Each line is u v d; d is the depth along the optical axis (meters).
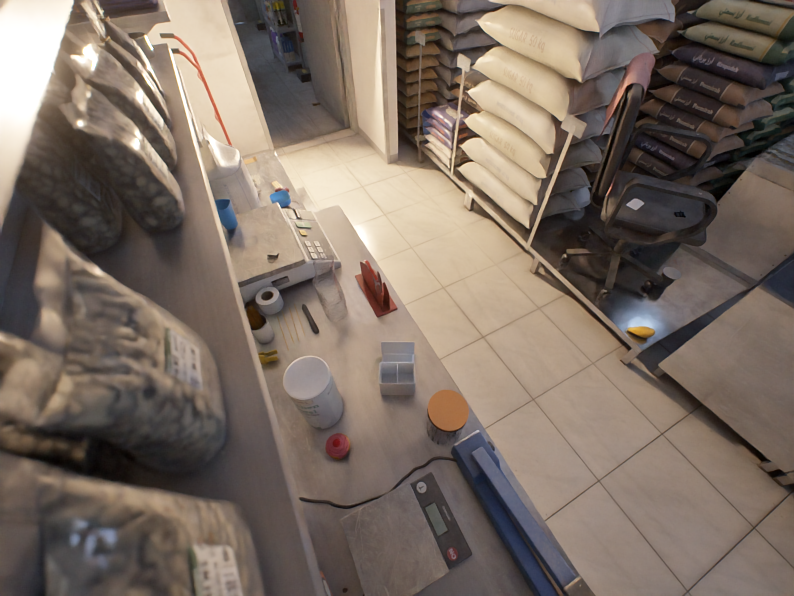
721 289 2.092
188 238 0.445
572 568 0.764
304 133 3.770
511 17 1.872
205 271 0.408
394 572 0.733
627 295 2.082
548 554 0.667
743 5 1.682
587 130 2.004
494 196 2.565
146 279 0.403
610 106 1.762
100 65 0.467
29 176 0.345
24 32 0.140
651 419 1.809
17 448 0.201
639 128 1.843
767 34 1.650
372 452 0.923
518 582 0.752
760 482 1.619
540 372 1.986
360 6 2.652
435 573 0.730
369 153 3.485
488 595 0.740
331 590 0.752
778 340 1.367
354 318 1.191
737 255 2.110
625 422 1.803
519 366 2.012
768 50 1.649
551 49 1.723
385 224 2.812
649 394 1.891
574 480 1.643
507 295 2.334
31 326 0.365
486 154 2.482
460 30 2.757
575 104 1.786
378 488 0.870
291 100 4.289
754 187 1.905
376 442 0.938
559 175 2.260
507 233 2.709
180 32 2.547
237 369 0.329
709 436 1.750
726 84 1.830
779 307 1.320
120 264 0.419
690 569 1.432
